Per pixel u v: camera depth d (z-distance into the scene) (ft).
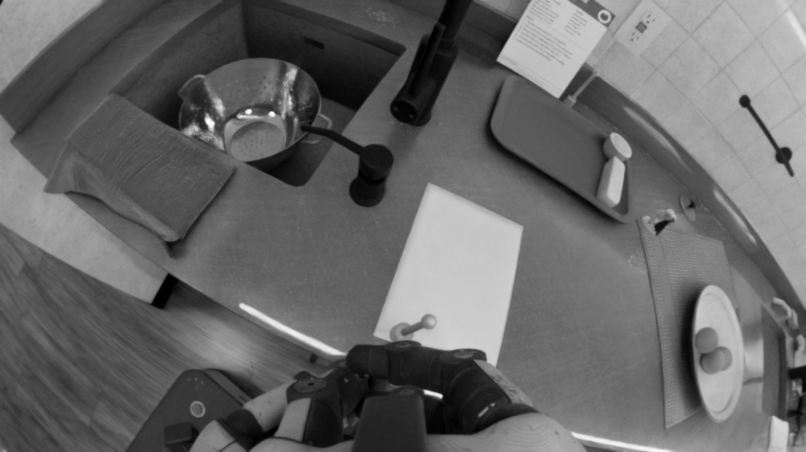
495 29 1.814
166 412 2.248
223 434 0.446
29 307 2.511
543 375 1.165
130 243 0.920
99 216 0.906
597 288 1.405
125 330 3.022
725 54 1.186
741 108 1.374
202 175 1.059
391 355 0.557
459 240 1.287
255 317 0.975
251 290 1.003
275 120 2.032
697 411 1.309
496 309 1.218
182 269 0.955
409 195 1.305
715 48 1.203
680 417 1.259
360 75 2.010
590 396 1.182
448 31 1.025
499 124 1.523
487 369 0.418
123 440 2.493
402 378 0.541
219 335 3.411
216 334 3.404
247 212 1.097
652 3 1.224
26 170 1.002
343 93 2.198
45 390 2.243
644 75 1.647
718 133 1.635
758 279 2.194
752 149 1.530
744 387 1.548
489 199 1.411
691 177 2.010
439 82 1.235
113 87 1.109
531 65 1.792
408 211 1.276
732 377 1.379
